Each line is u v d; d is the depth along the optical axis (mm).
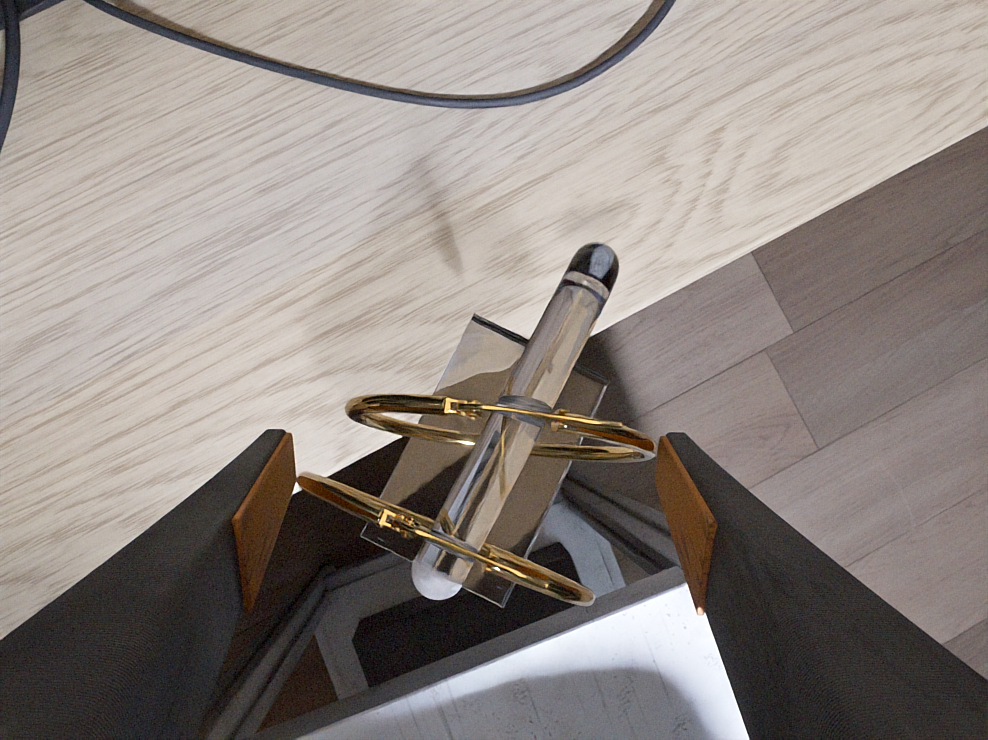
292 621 919
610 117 367
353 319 356
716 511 111
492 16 366
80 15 355
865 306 1352
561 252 363
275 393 353
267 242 356
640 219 366
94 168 353
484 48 365
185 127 356
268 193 357
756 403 1334
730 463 1327
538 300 361
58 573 344
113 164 353
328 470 353
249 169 357
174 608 89
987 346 1361
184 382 351
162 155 355
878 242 1360
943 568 1340
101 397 349
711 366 1333
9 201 350
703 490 117
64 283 350
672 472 129
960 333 1360
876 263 1358
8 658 78
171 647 86
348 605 1135
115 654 79
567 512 1159
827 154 372
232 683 742
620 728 525
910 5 378
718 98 370
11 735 68
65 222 351
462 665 535
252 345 353
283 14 361
